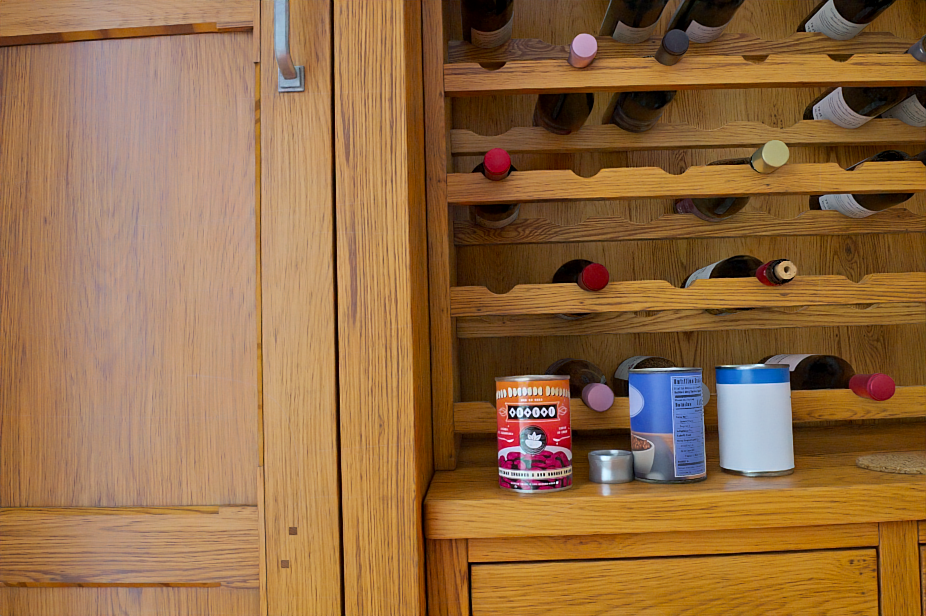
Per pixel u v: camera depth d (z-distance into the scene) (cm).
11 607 61.3
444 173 82.9
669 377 68.6
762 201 112.2
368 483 60.6
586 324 99.8
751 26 114.1
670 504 63.8
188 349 62.6
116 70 64.4
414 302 64.4
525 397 66.9
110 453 62.1
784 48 101.9
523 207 112.8
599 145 101.4
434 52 83.9
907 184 81.9
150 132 63.9
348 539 60.4
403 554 60.2
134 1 63.9
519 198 82.5
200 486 61.8
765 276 79.9
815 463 76.3
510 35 104.1
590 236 100.6
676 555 66.5
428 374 78.8
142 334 62.7
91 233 63.4
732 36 102.2
